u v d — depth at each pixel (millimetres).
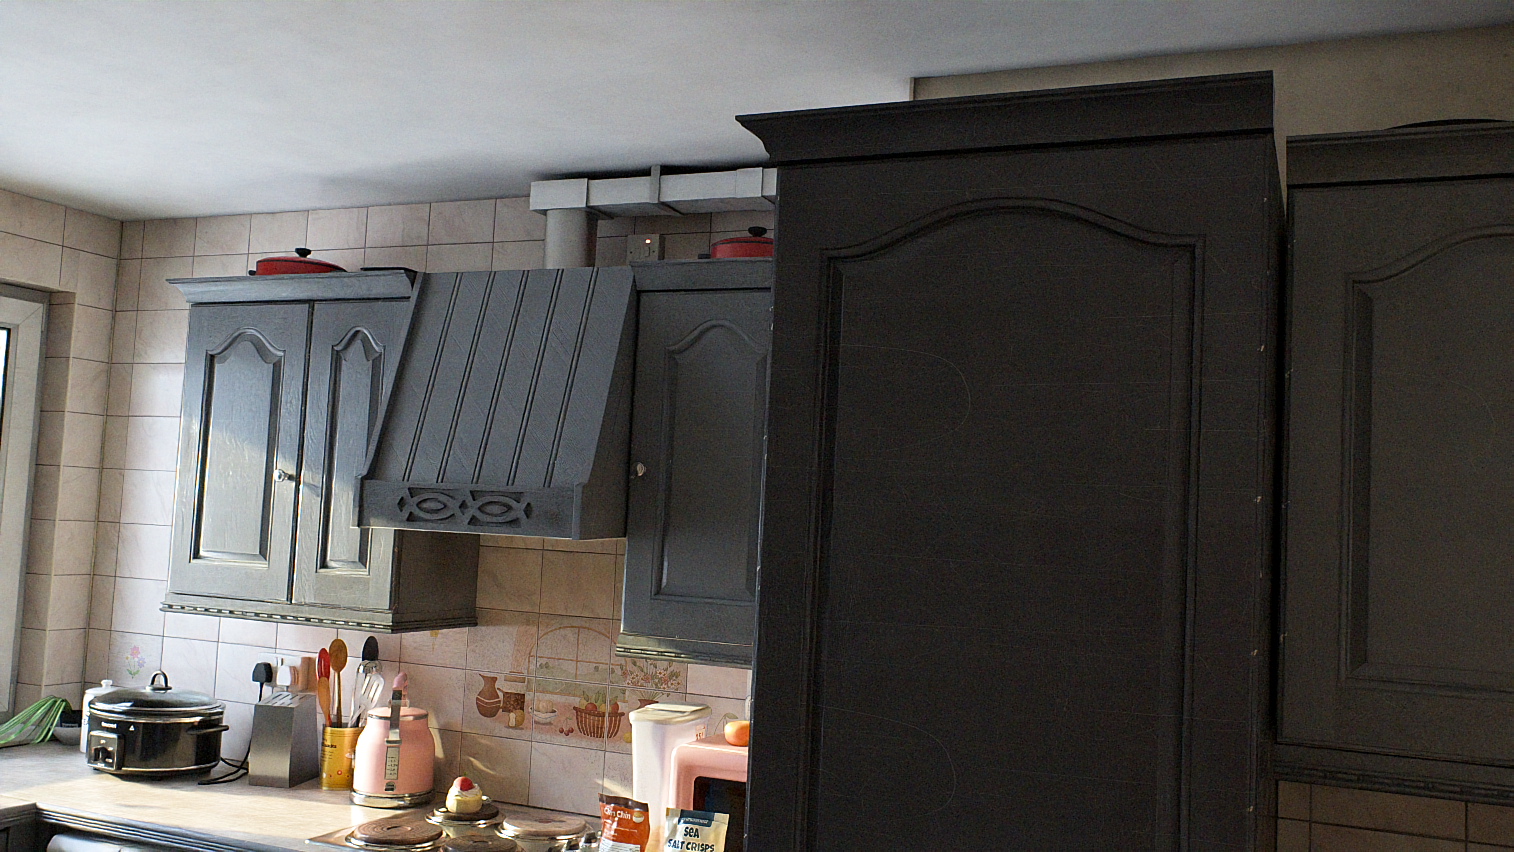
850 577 1661
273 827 2854
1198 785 1478
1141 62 2153
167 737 3244
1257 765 1469
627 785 3074
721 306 2723
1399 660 1640
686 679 3038
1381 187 1695
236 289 3237
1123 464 1540
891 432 1655
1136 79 2154
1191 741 1486
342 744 3252
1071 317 1578
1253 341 1494
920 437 1640
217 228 3731
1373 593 1658
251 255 3672
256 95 2591
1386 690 1644
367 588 3020
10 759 3423
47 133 2948
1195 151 1536
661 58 2268
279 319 3192
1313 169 1718
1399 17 1938
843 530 1670
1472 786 1592
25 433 3695
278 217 3645
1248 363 1494
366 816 2996
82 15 2200
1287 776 1672
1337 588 1675
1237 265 1507
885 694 1630
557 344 2830
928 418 1638
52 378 3760
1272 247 1541
